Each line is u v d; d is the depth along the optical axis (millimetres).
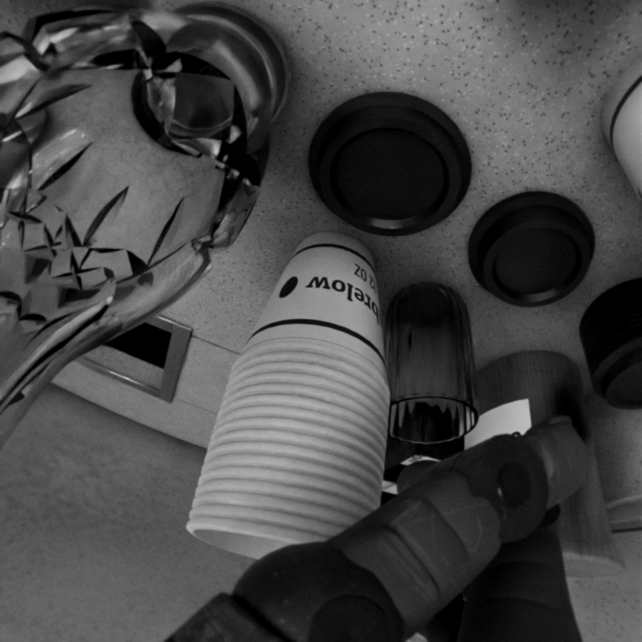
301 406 184
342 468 172
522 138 205
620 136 159
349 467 173
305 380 191
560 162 209
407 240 279
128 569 497
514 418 308
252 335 234
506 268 262
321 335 210
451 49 176
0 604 417
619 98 162
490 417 328
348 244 275
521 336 330
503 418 316
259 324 237
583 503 247
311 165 240
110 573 482
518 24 160
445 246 277
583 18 154
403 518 61
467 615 66
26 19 189
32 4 183
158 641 456
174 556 538
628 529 295
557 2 152
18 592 428
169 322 389
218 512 157
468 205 248
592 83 172
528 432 87
